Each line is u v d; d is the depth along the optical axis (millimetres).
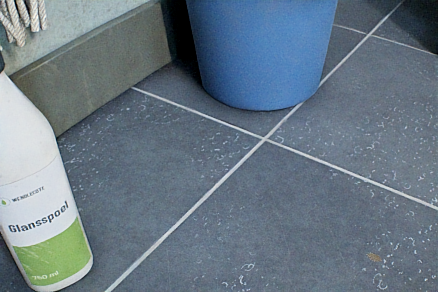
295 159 642
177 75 820
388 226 544
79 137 695
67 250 465
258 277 499
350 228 545
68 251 467
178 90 783
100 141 686
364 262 506
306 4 613
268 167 632
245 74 685
